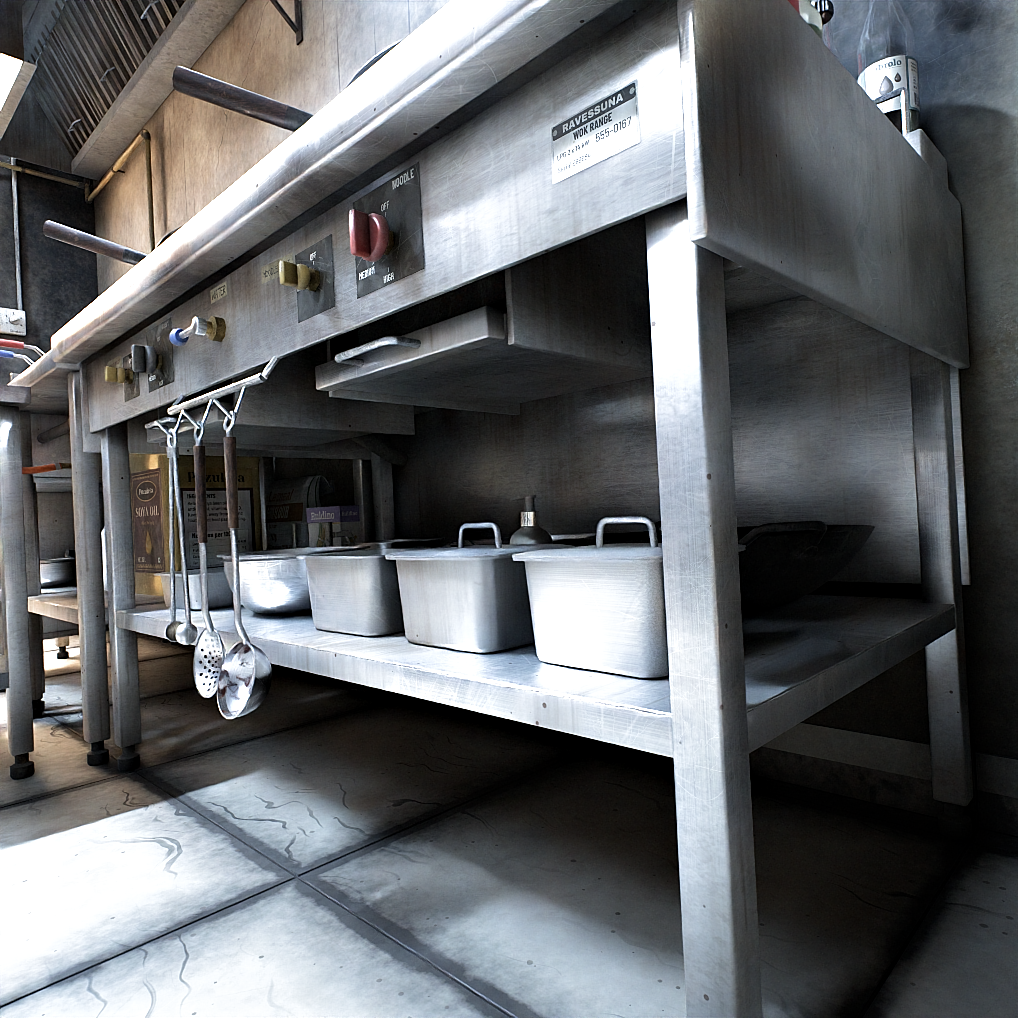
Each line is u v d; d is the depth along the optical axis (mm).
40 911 829
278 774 1249
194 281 914
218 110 2447
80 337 1163
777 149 497
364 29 1827
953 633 884
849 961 667
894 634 709
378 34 1785
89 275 3425
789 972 655
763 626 792
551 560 616
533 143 524
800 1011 604
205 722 1612
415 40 532
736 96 454
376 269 667
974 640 917
